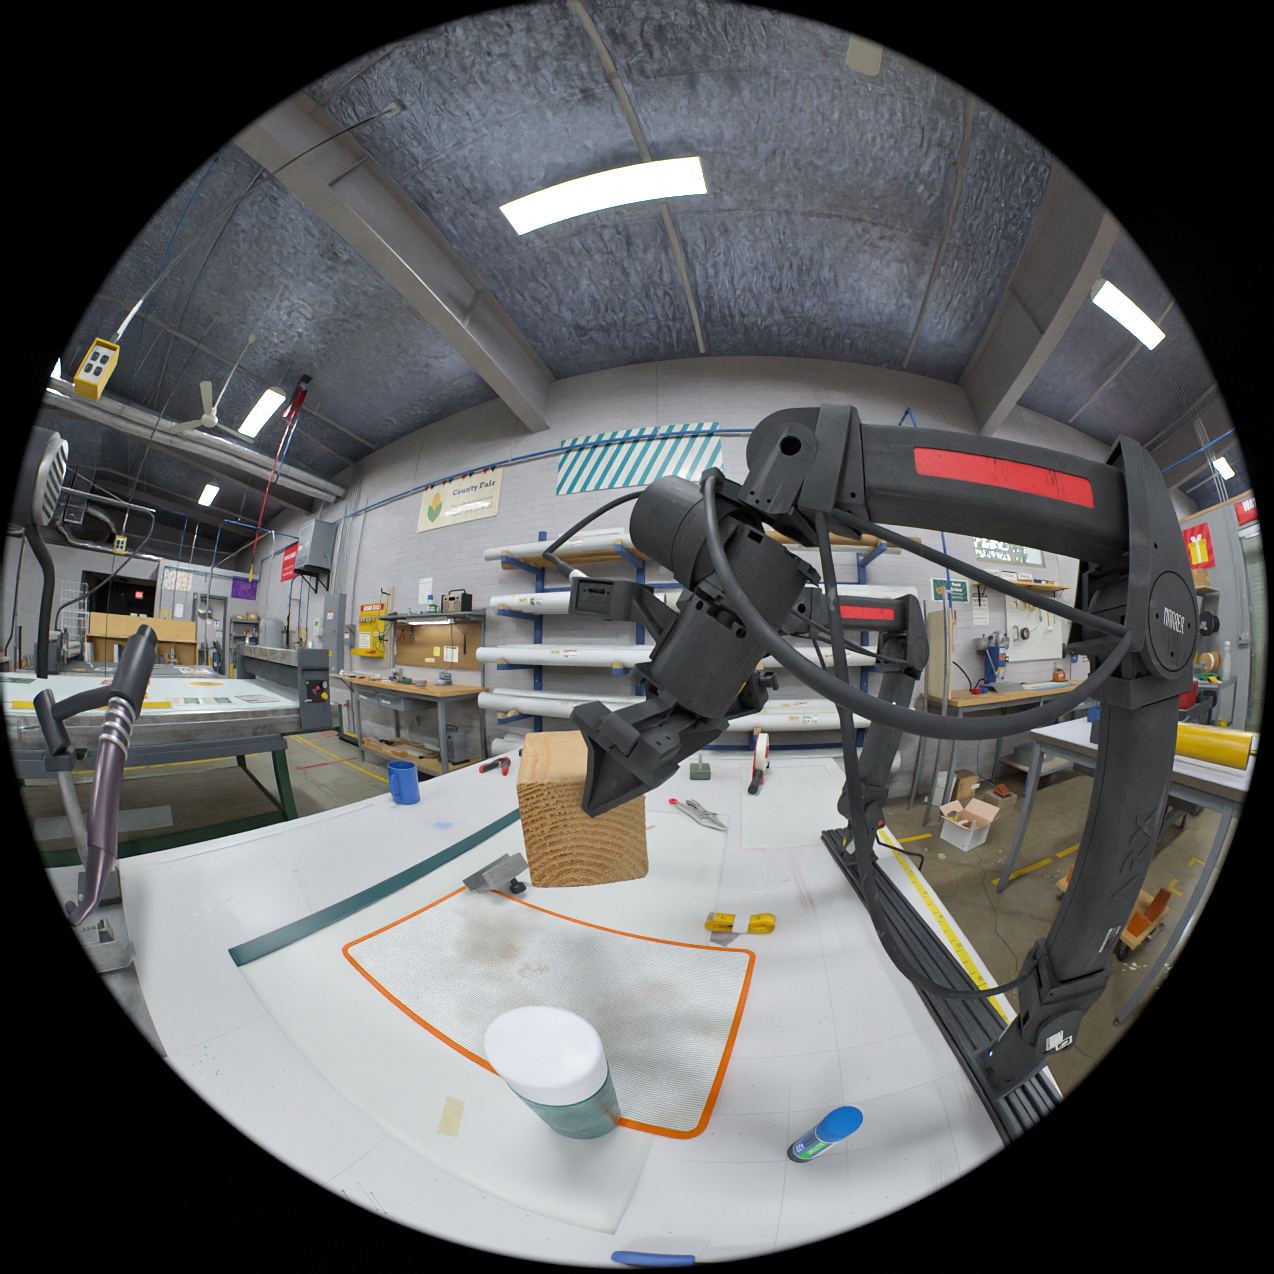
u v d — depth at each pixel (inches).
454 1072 4.78
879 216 36.68
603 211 55.32
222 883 7.84
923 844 64.18
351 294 62.74
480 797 35.89
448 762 126.87
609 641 128.24
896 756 87.89
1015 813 57.03
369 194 24.85
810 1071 4.91
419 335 97.17
